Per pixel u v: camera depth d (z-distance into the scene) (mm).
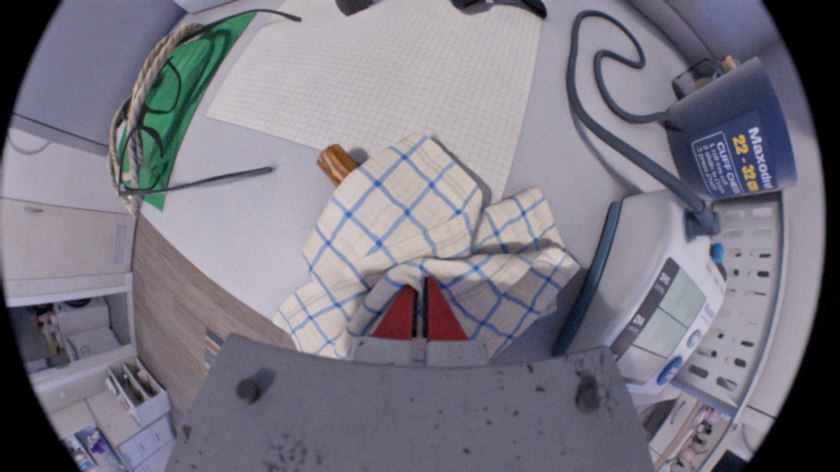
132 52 110
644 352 79
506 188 128
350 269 107
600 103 131
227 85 137
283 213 130
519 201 116
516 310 110
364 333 106
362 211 102
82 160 409
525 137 130
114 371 609
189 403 965
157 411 762
